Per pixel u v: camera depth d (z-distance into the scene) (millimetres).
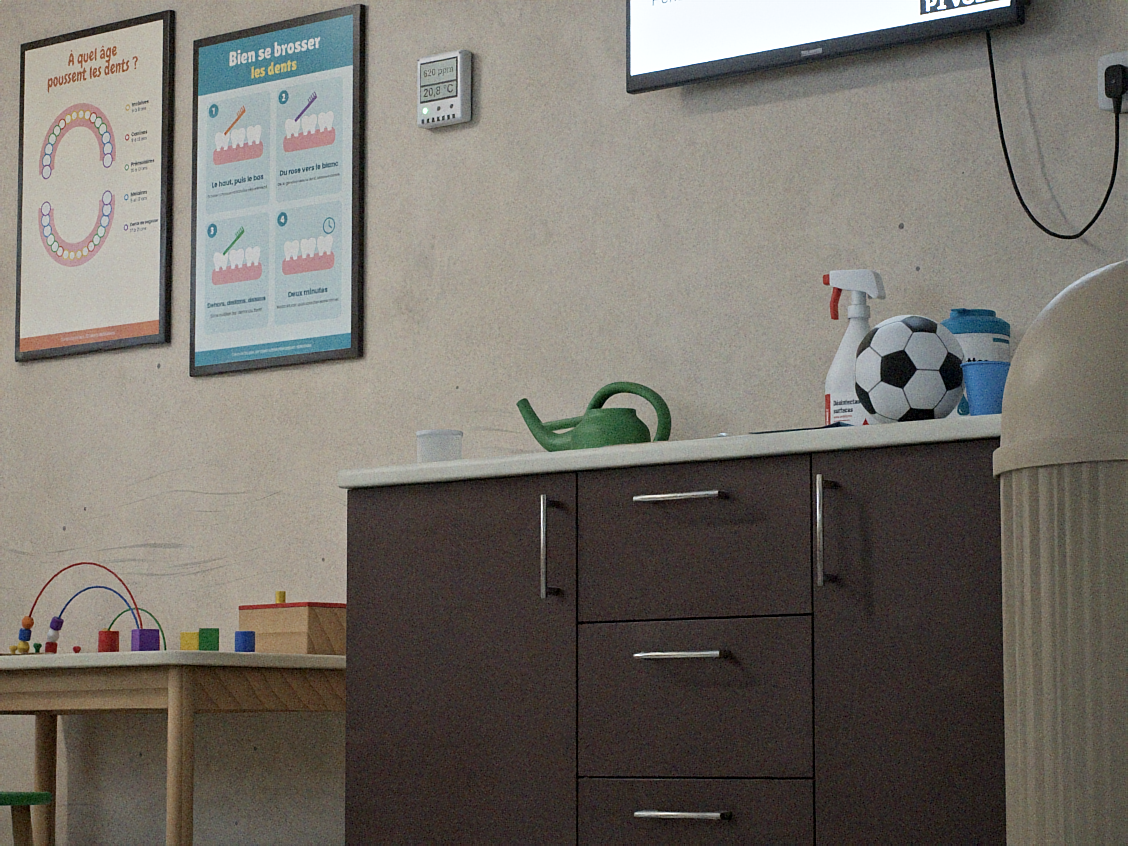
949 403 4010
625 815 4199
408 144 5154
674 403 4737
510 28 5024
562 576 4307
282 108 5339
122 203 5593
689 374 4722
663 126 4796
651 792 4173
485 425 4989
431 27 5141
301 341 5262
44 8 5806
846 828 3960
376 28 5225
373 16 5232
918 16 4407
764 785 4050
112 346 5580
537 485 4351
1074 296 2613
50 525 5674
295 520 5256
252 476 5334
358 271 5187
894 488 3954
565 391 4883
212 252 5426
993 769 3823
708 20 4658
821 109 4599
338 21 5266
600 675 4248
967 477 3883
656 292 4778
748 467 4110
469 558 4424
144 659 4647
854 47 4477
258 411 5338
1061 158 4319
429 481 4475
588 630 4268
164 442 5489
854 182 4549
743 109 4695
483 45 5060
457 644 4426
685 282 4742
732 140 4704
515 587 4362
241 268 5374
